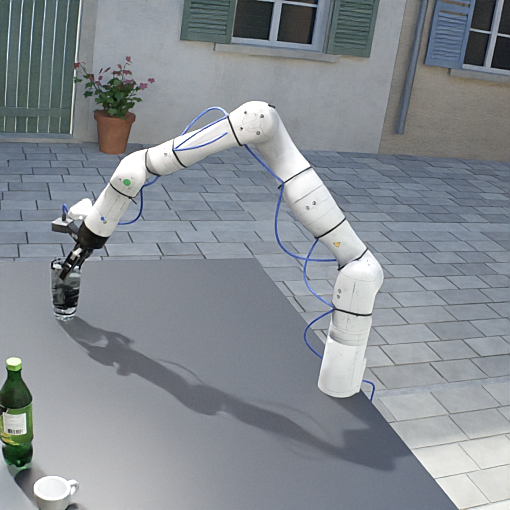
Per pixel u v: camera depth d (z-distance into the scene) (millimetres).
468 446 3109
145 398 1608
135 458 1413
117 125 6299
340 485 1422
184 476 1385
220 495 1349
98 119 6290
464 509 2719
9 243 4401
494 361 3859
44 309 1908
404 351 3836
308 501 1366
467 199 6674
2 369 1621
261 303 2122
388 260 4995
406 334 4023
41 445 1401
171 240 4805
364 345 1684
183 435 1505
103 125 6309
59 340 1777
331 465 1478
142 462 1405
